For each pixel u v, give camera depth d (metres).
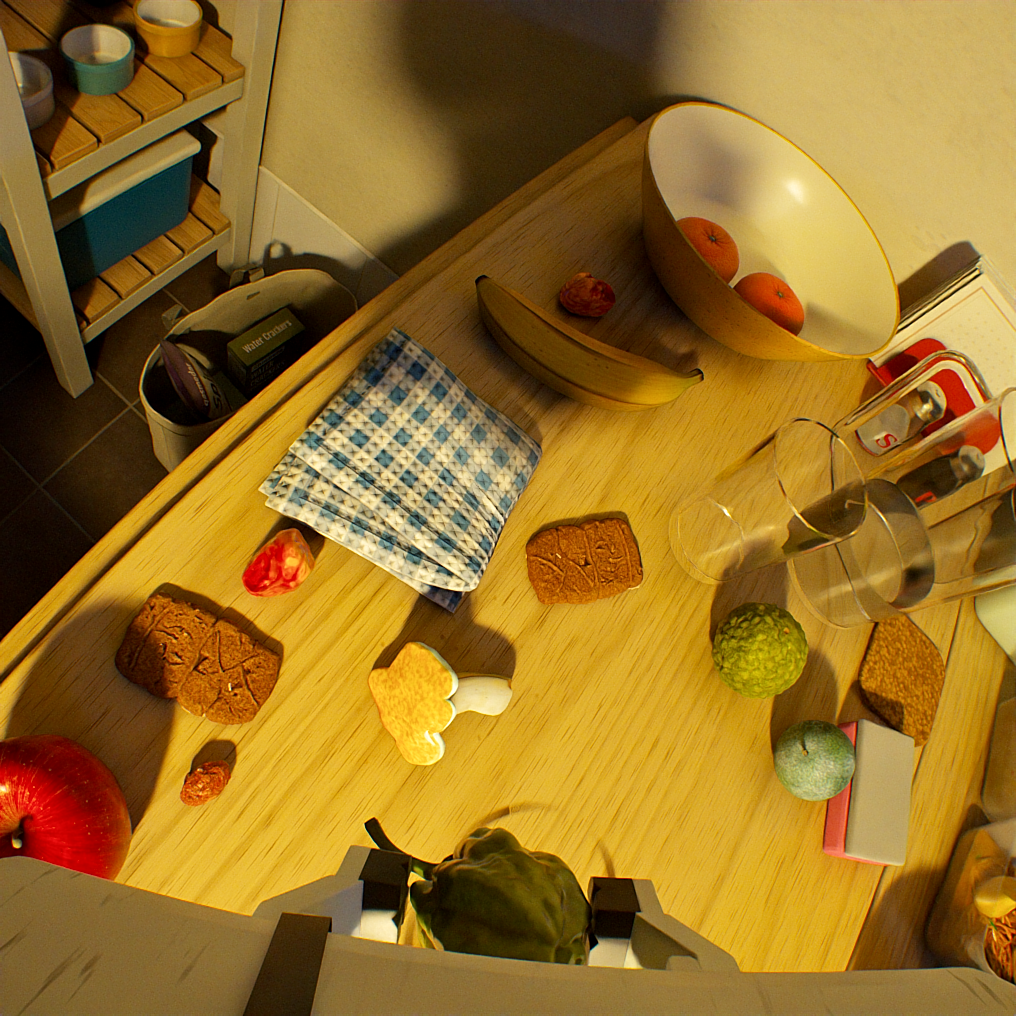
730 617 0.400
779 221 0.574
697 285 0.445
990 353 0.514
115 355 1.078
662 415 0.474
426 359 0.378
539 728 0.364
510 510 0.388
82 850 0.212
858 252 0.544
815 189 0.552
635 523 0.433
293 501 0.340
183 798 0.278
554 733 0.367
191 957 0.090
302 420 0.372
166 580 0.316
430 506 0.361
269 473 0.355
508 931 0.127
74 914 0.093
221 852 0.285
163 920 0.097
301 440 0.346
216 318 0.947
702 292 0.447
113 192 0.835
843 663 0.464
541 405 0.437
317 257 1.107
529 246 0.482
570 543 0.401
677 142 0.512
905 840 0.400
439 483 0.369
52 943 0.085
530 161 0.767
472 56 0.697
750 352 0.494
